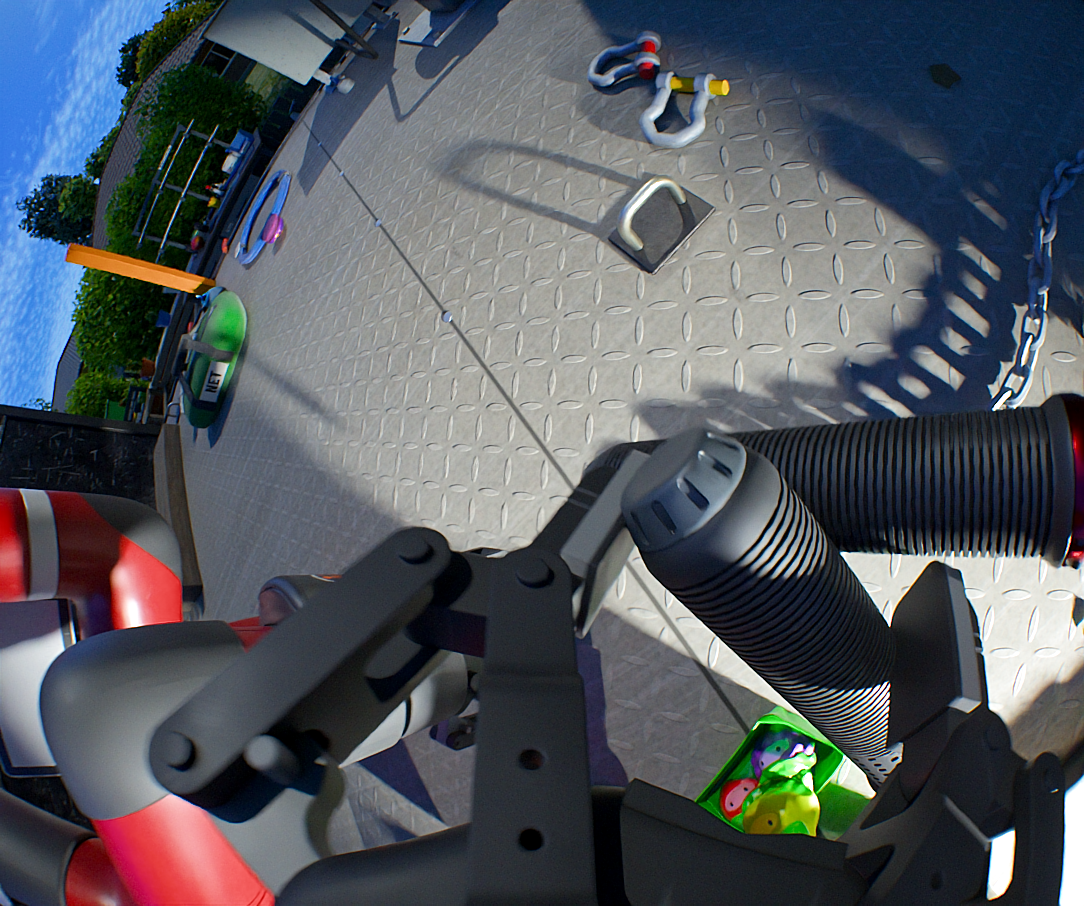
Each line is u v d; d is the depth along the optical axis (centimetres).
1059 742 13.3
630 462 9.4
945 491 6.0
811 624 6.7
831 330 30.3
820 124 30.1
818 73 29.6
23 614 26.6
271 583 20.0
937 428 6.5
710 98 35.8
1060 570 17.2
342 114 90.4
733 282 35.3
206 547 109.1
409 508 55.5
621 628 38.4
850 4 25.8
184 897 8.5
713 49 36.3
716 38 36.1
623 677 37.6
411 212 63.0
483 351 50.8
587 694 39.4
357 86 89.6
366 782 58.5
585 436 42.4
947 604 6.1
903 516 6.9
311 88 255.3
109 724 9.3
